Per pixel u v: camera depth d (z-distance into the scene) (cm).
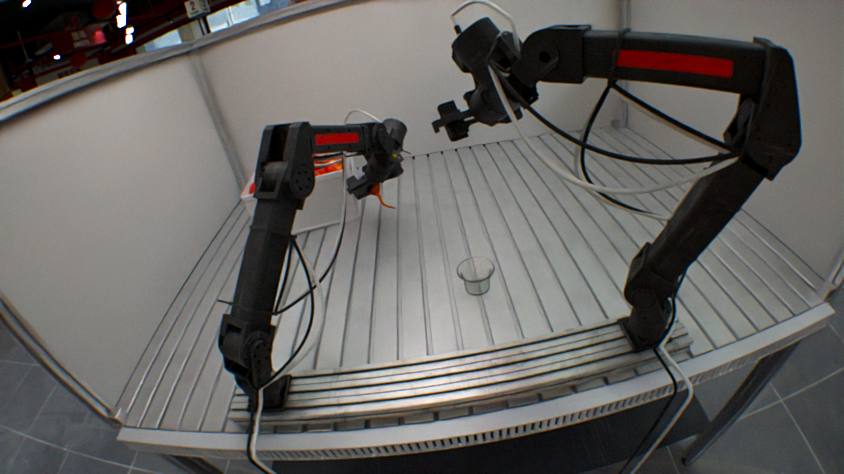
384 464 105.1
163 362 65.7
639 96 114.4
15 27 274.4
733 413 75.9
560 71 35.8
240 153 126.7
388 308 71.2
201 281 89.4
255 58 108.1
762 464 88.4
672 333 50.1
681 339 48.7
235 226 112.9
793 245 59.6
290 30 104.5
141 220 76.4
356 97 119.7
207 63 106.5
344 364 61.1
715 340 49.6
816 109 47.2
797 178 56.0
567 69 35.2
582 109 127.0
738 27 61.6
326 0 98.6
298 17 102.4
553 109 126.6
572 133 129.9
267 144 53.0
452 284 74.1
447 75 117.8
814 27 41.6
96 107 62.6
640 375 49.2
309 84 115.5
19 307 39.5
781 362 61.7
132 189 74.2
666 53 28.7
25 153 43.6
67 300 50.7
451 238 87.3
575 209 88.5
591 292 66.3
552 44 34.5
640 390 47.0
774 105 23.7
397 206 104.6
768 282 55.6
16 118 41.2
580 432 102.5
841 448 76.8
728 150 28.0
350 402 51.3
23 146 43.1
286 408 51.8
